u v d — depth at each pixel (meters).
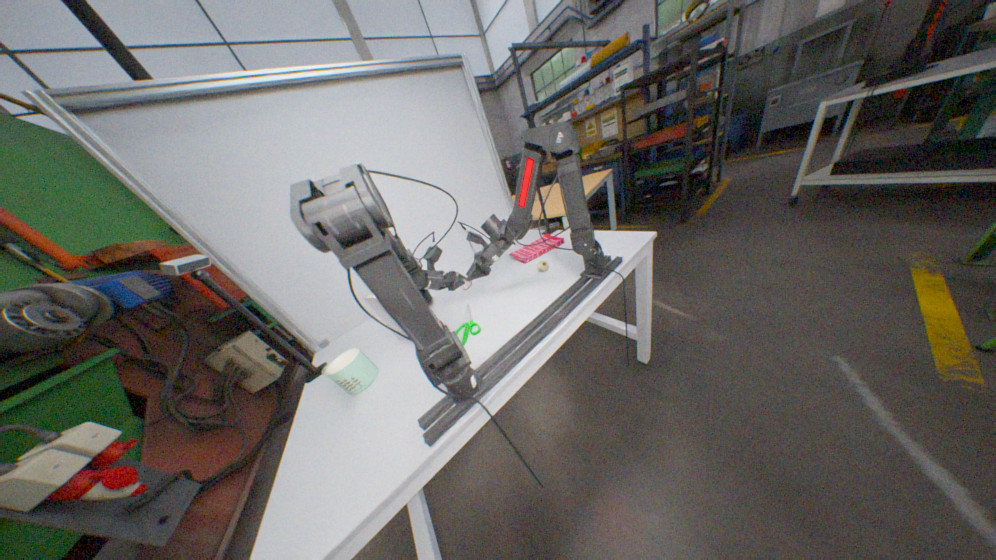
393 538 0.840
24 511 0.499
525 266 0.884
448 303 0.835
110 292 0.746
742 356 0.973
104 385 0.783
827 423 0.705
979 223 1.100
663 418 0.882
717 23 2.192
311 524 0.329
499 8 5.909
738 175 2.795
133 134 0.538
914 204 1.364
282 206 0.734
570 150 0.466
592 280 0.606
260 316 1.877
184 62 3.723
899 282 0.997
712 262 1.571
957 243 1.053
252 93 0.640
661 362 1.083
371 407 0.503
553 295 0.643
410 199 0.977
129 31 3.360
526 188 0.541
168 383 0.972
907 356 0.771
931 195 1.377
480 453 1.009
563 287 0.661
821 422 0.712
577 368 1.222
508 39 6.200
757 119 3.473
